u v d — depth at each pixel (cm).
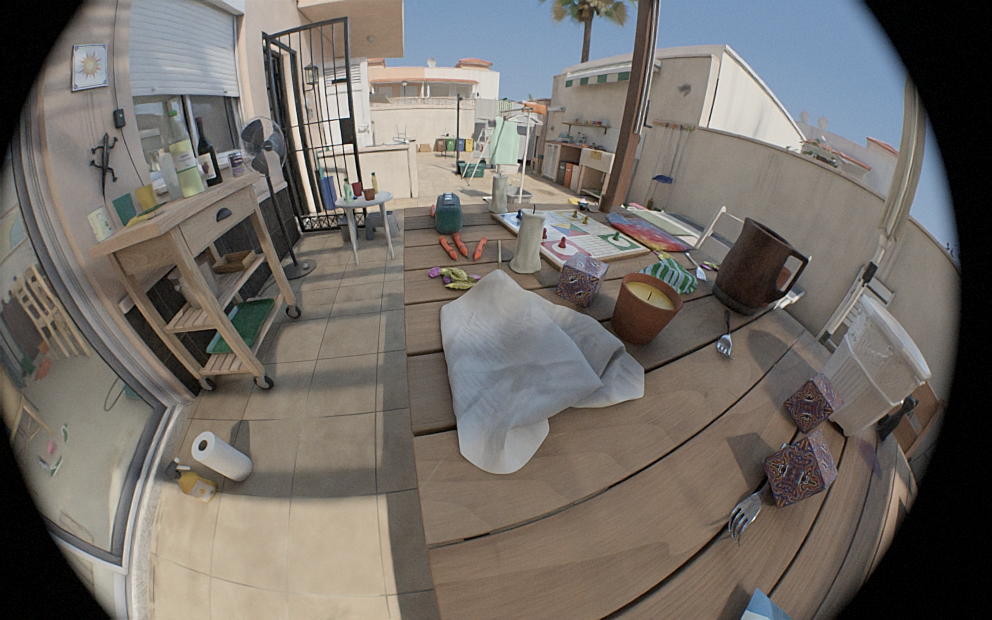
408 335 31.5
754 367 26.0
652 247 57.5
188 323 63.2
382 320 137.8
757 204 174.9
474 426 21.9
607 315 36.1
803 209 125.3
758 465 14.9
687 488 15.4
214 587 25.5
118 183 40.5
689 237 203.1
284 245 197.7
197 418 73.1
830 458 8.0
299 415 86.7
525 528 14.8
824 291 113.6
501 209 71.7
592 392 23.8
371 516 61.2
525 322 30.8
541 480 17.9
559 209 80.7
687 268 51.4
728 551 9.5
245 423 78.4
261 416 82.7
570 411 23.4
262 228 97.9
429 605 41.0
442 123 957.6
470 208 75.8
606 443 20.3
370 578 45.3
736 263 35.5
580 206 80.8
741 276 34.4
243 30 90.9
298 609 31.7
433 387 25.5
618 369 24.6
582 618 8.7
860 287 55.4
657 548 11.9
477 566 12.5
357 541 53.9
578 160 476.0
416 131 953.2
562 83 460.3
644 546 12.3
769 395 21.6
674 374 26.6
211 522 43.2
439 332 32.2
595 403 23.1
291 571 41.0
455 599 10.4
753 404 21.2
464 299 36.7
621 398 23.3
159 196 64.9
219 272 89.7
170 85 56.5
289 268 175.2
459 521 15.2
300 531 52.2
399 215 284.0
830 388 14.2
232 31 85.8
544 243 53.5
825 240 107.8
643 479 17.0
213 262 97.3
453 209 54.1
